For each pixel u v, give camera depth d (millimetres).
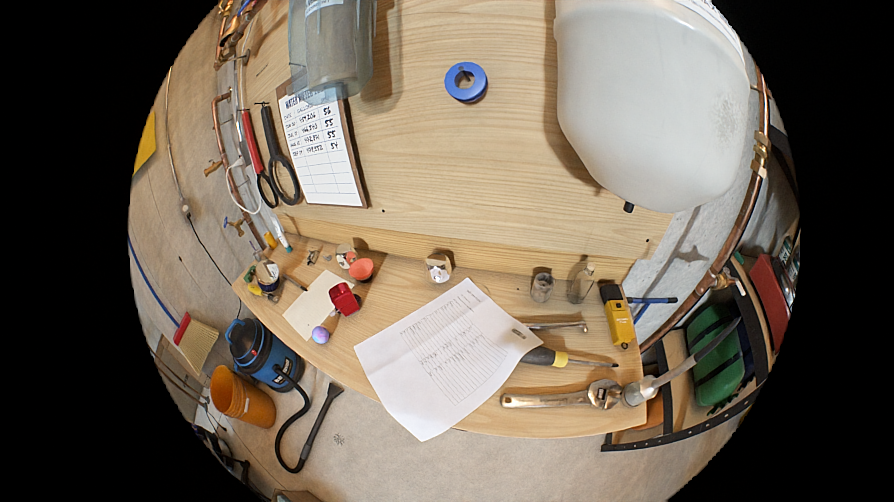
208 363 289
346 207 404
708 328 286
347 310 356
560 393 238
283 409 546
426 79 243
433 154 314
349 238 529
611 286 368
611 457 369
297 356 795
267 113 294
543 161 279
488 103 249
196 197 364
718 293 328
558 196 305
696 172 65
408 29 196
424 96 260
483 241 395
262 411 409
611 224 305
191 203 336
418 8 172
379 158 339
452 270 473
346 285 353
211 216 476
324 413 607
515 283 434
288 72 245
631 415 166
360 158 347
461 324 359
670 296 400
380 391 250
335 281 443
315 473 289
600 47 73
